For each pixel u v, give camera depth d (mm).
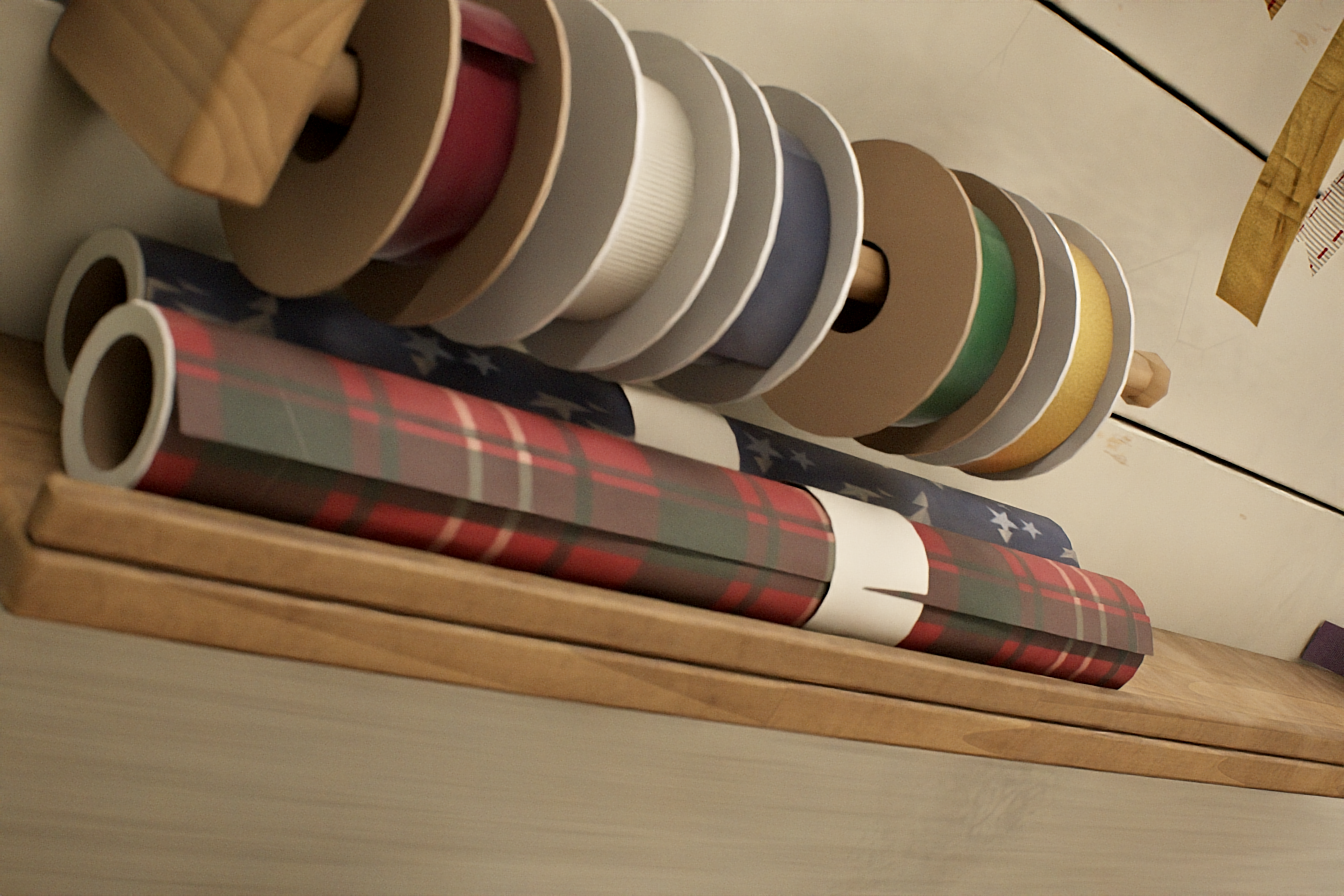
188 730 540
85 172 410
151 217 426
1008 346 494
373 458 373
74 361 401
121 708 521
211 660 532
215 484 354
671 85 423
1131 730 603
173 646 521
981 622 532
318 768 579
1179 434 729
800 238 433
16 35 384
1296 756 696
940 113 560
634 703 447
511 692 421
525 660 418
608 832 681
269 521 364
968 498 603
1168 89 635
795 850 760
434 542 396
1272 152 555
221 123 338
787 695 481
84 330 406
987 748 554
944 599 515
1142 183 635
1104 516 726
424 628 395
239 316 397
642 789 680
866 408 487
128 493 340
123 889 556
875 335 489
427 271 392
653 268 414
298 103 346
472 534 400
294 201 380
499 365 455
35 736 508
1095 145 610
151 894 564
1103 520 728
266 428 354
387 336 429
